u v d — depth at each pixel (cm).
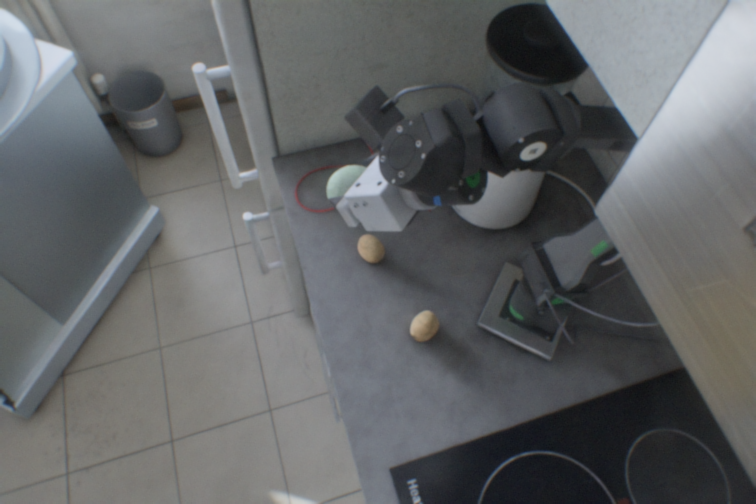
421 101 111.5
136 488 164.6
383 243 102.7
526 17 78.9
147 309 191.8
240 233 207.4
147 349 185.0
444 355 92.7
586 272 78.8
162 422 173.9
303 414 176.4
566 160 113.4
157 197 214.0
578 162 113.2
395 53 98.8
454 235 104.0
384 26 93.1
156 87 216.0
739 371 22.0
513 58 74.9
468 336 94.5
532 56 75.1
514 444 85.6
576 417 87.8
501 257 102.0
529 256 84.4
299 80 97.1
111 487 164.5
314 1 85.0
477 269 100.7
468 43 102.3
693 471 84.5
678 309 24.6
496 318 94.5
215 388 179.5
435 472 83.3
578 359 93.1
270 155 115.3
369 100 54.3
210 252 203.2
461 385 90.4
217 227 208.4
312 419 175.7
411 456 84.9
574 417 87.8
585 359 93.1
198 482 165.9
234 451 170.4
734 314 21.6
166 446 170.5
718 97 19.7
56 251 157.5
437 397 89.3
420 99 111.0
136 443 170.6
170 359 183.6
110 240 178.7
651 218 24.9
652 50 41.7
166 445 170.6
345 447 171.9
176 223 208.7
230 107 237.0
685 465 84.8
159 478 166.1
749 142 19.0
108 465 167.4
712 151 20.6
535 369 92.0
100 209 169.1
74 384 178.7
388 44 96.6
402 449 85.3
